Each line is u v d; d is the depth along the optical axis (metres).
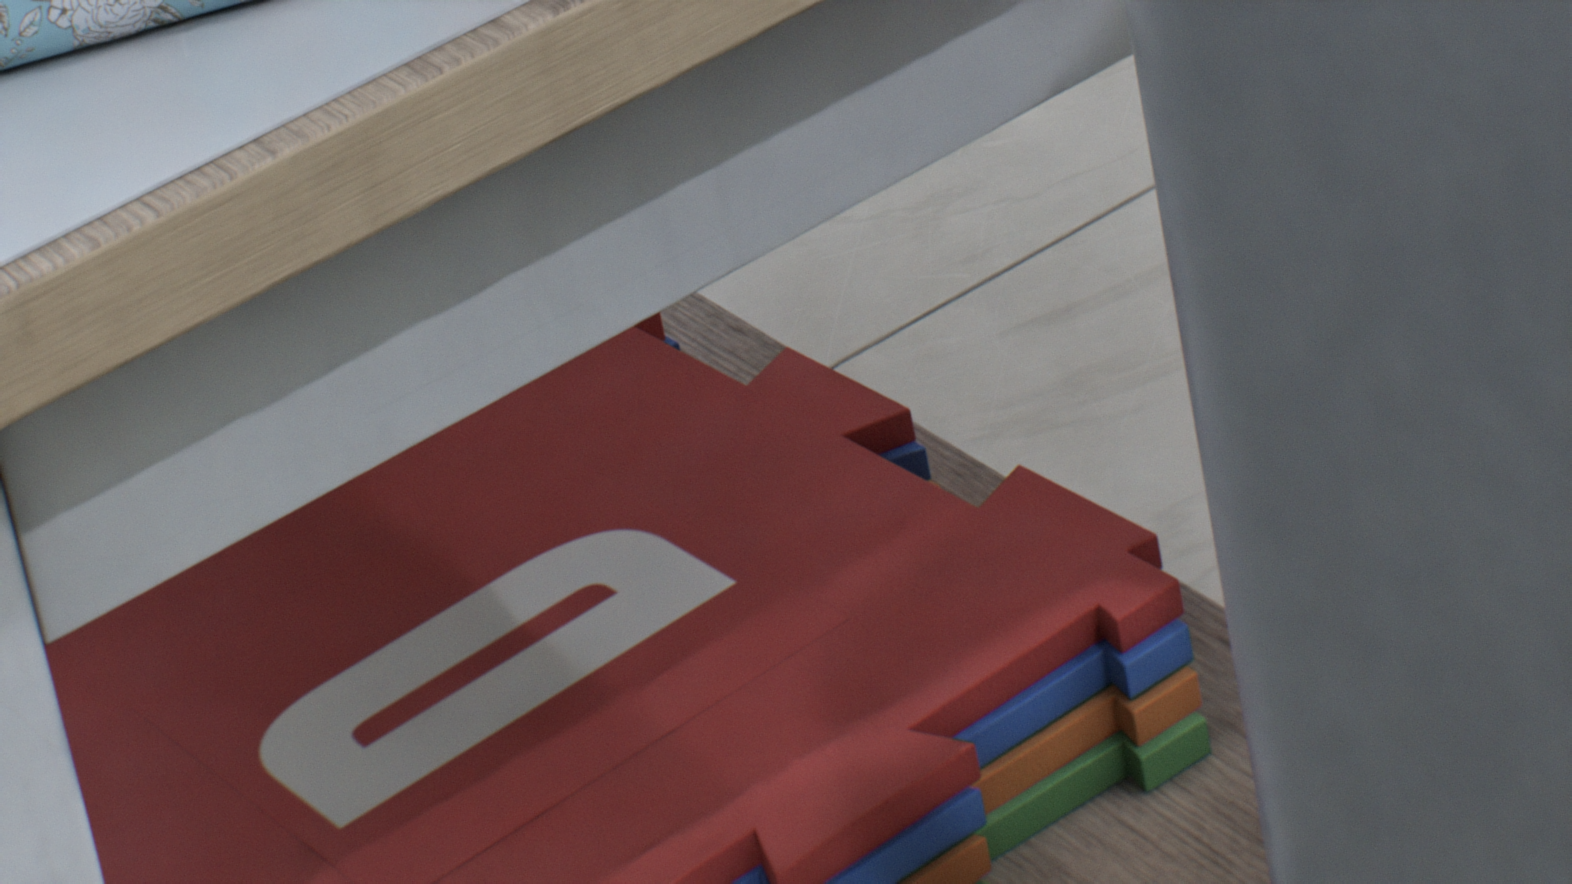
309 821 1.300
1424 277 0.672
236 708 1.365
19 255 0.949
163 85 1.008
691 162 1.068
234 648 1.396
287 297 1.019
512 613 1.374
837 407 1.436
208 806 1.321
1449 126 0.660
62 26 1.025
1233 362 0.702
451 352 1.044
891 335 1.901
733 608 1.345
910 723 1.269
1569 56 0.642
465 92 0.983
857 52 1.087
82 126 0.999
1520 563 0.680
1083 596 1.304
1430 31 0.656
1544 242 0.656
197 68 1.011
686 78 1.063
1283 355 0.695
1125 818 1.282
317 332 1.025
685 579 1.367
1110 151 1.995
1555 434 0.668
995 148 2.025
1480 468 0.679
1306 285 0.687
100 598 1.008
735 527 1.387
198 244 0.957
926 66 1.098
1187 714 1.299
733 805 1.255
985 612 1.310
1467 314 0.670
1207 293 0.701
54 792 1.002
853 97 1.088
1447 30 0.654
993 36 1.106
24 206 0.969
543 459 1.454
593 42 0.998
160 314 0.955
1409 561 0.694
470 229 1.040
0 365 0.938
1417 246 0.671
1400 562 0.695
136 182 0.965
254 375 1.018
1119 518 1.337
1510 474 0.675
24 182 0.980
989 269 1.927
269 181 0.963
